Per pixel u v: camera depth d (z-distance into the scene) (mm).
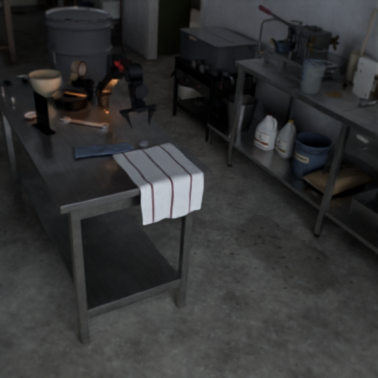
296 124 4022
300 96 2921
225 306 2552
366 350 2357
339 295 2685
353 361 2293
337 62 3431
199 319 2460
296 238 3119
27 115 2398
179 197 2018
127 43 6690
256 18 4158
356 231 2855
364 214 2894
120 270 2414
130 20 6433
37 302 2476
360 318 2542
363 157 2605
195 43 4089
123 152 2143
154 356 2241
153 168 2039
